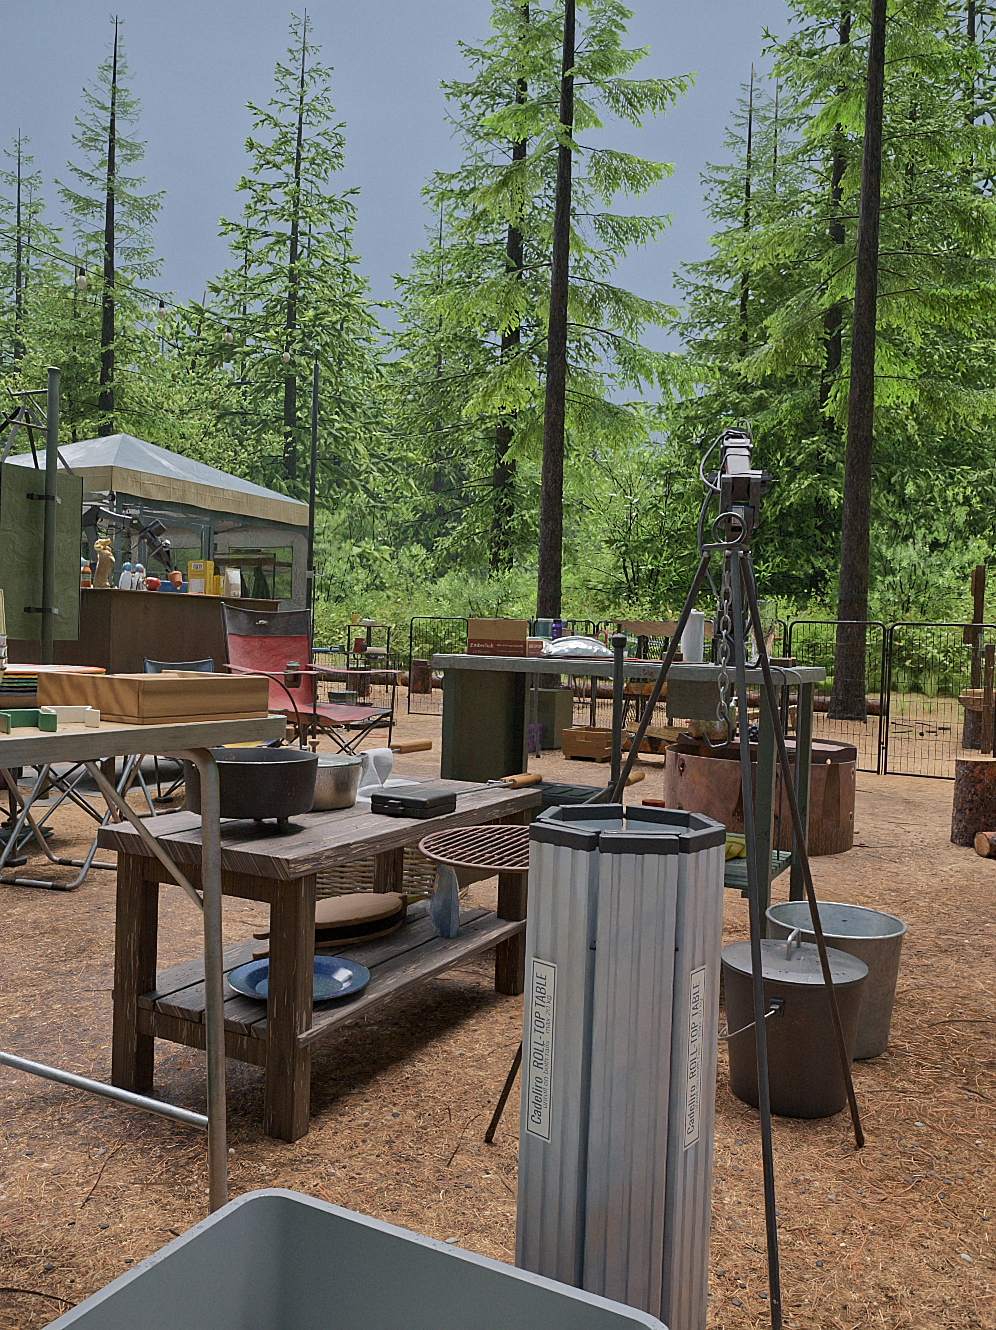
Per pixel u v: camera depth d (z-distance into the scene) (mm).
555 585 13836
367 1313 885
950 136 11695
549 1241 923
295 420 34739
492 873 3003
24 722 1050
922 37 12518
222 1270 893
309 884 1646
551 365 13832
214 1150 1256
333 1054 1985
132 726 1098
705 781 4140
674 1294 915
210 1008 1242
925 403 12205
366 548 31114
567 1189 910
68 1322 754
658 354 13117
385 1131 1685
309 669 5739
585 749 6995
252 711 1248
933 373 18592
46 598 4620
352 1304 893
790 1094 1782
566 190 13832
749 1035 1813
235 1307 906
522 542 19232
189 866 1737
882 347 13010
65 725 1084
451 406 19103
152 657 5167
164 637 5233
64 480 4754
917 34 12482
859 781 6422
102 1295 785
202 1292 871
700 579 1501
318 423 34802
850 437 12104
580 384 14935
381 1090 1837
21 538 4564
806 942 2055
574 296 14821
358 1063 1946
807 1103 1781
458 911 2209
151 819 1864
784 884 3547
